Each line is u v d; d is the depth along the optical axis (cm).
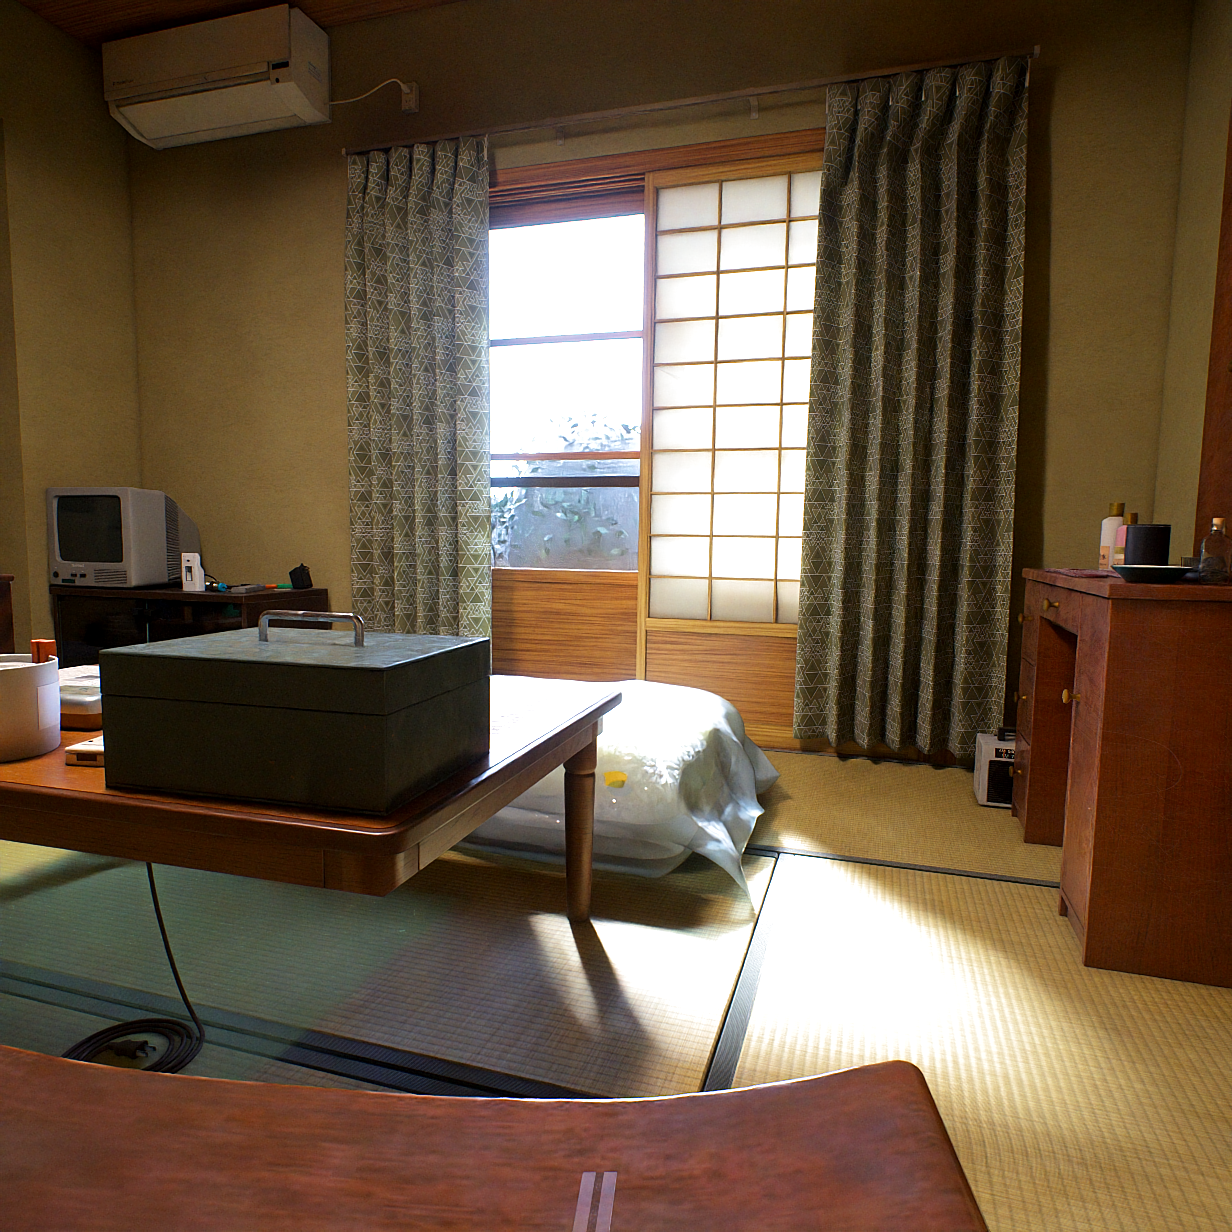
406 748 81.2
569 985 124.4
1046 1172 88.7
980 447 230.2
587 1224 31.7
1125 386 229.4
